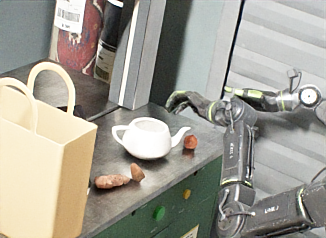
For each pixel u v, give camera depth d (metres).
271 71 2.683
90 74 3.009
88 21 2.902
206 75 2.880
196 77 2.903
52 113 1.984
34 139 1.862
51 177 1.868
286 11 2.615
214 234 2.957
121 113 2.631
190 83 2.922
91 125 1.939
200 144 2.536
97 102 2.671
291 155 2.730
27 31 2.937
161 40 2.935
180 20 2.874
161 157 2.418
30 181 1.903
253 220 1.983
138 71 2.599
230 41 2.696
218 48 2.725
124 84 2.643
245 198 2.078
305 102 2.495
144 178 2.315
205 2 2.806
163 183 2.308
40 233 1.933
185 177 2.394
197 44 2.865
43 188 1.890
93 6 2.884
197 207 2.582
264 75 2.699
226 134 2.184
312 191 1.826
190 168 2.403
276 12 2.629
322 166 2.685
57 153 1.839
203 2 2.810
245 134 2.160
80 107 2.404
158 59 2.963
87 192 2.052
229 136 2.173
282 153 2.743
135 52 2.584
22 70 2.789
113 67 2.642
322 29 2.567
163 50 2.942
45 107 1.990
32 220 1.934
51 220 1.907
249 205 2.082
